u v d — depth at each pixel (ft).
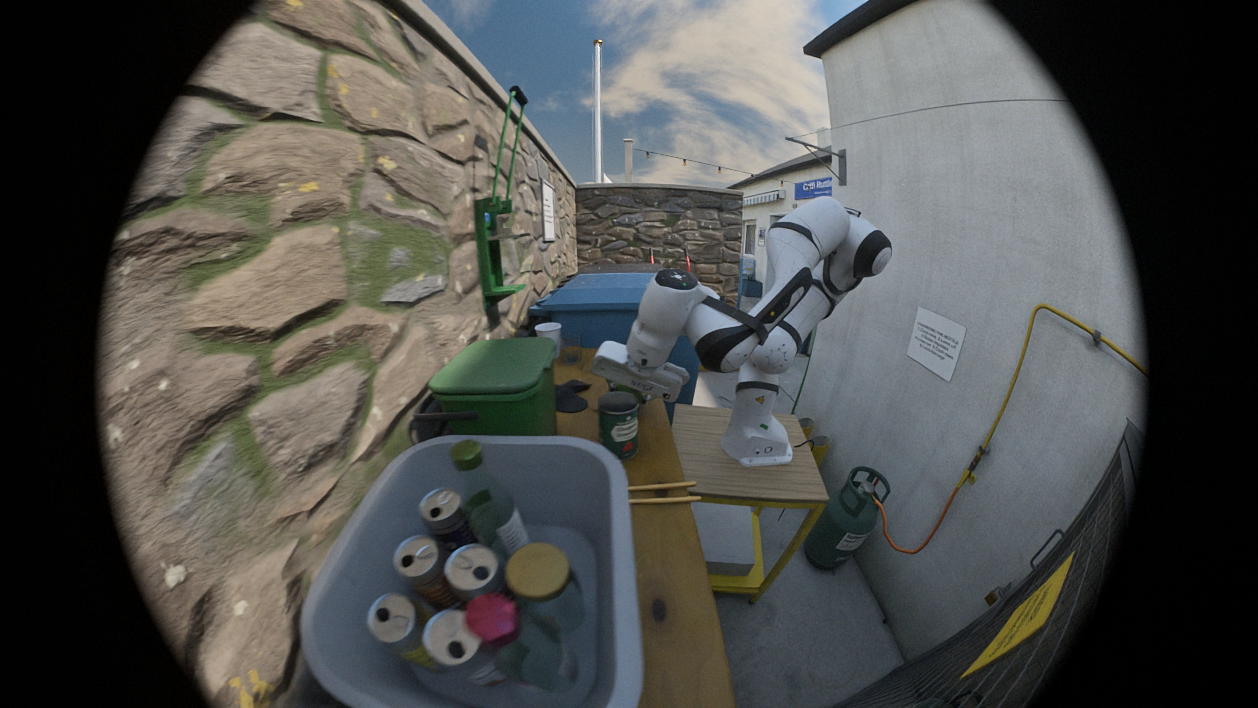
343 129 0.589
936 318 2.129
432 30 0.697
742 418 2.458
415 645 0.504
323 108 0.424
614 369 2.059
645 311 1.625
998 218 0.941
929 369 2.307
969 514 1.458
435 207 1.513
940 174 1.489
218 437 0.290
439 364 1.756
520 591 0.688
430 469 1.162
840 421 4.131
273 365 0.544
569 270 7.444
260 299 0.459
